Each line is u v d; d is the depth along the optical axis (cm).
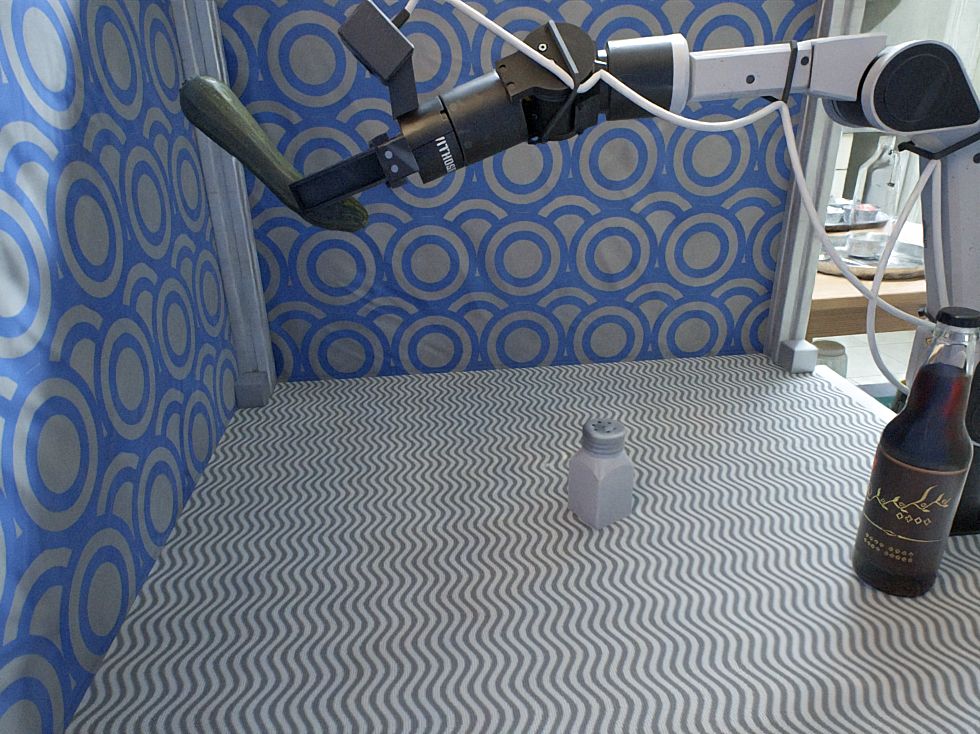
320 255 90.9
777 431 80.8
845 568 58.4
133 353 59.5
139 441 59.6
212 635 53.1
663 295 97.9
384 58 48.4
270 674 49.4
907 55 47.1
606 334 99.5
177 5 74.6
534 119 54.0
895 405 122.3
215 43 76.7
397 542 63.1
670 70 50.0
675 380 94.9
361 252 91.2
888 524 53.3
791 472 72.5
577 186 90.5
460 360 98.9
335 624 53.8
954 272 55.0
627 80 50.4
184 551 62.7
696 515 65.9
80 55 53.4
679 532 63.5
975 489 61.5
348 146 85.8
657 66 50.0
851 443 77.8
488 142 52.1
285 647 51.8
